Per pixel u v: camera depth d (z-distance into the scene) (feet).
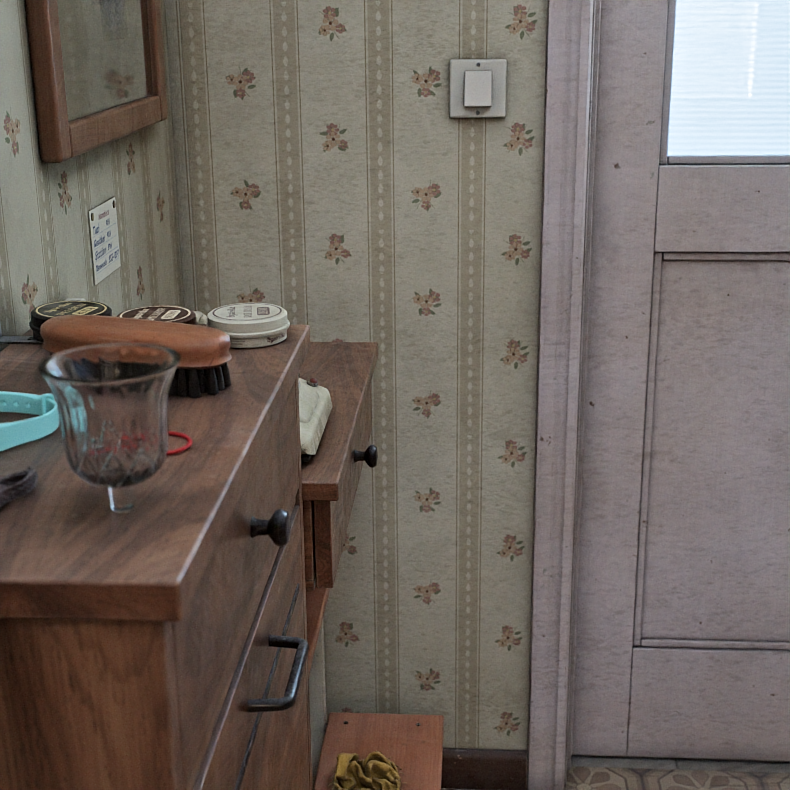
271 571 3.533
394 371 6.203
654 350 6.377
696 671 6.904
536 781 6.820
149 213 5.487
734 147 6.077
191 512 2.491
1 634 2.279
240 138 5.895
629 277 6.248
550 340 6.051
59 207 4.306
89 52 4.476
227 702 2.885
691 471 6.589
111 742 2.336
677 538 6.712
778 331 6.328
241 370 3.423
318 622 5.584
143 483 2.641
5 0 3.803
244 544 3.033
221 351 3.188
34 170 4.061
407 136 5.843
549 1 5.578
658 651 6.881
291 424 3.789
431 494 6.394
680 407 6.484
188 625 2.445
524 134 5.807
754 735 7.004
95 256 4.696
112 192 4.929
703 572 6.763
